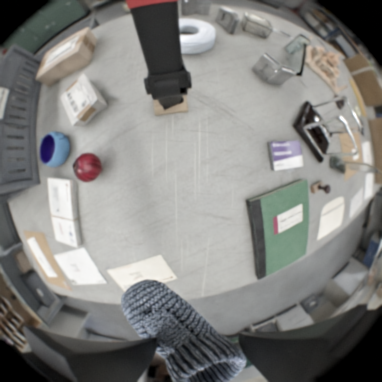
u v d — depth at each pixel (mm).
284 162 330
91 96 262
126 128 331
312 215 378
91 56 269
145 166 348
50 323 917
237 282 417
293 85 299
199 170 351
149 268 399
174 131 334
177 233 380
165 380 1479
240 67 297
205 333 69
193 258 394
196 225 376
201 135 336
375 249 697
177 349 55
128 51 281
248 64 293
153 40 104
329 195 367
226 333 1594
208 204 366
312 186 349
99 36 252
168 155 344
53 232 384
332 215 374
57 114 312
